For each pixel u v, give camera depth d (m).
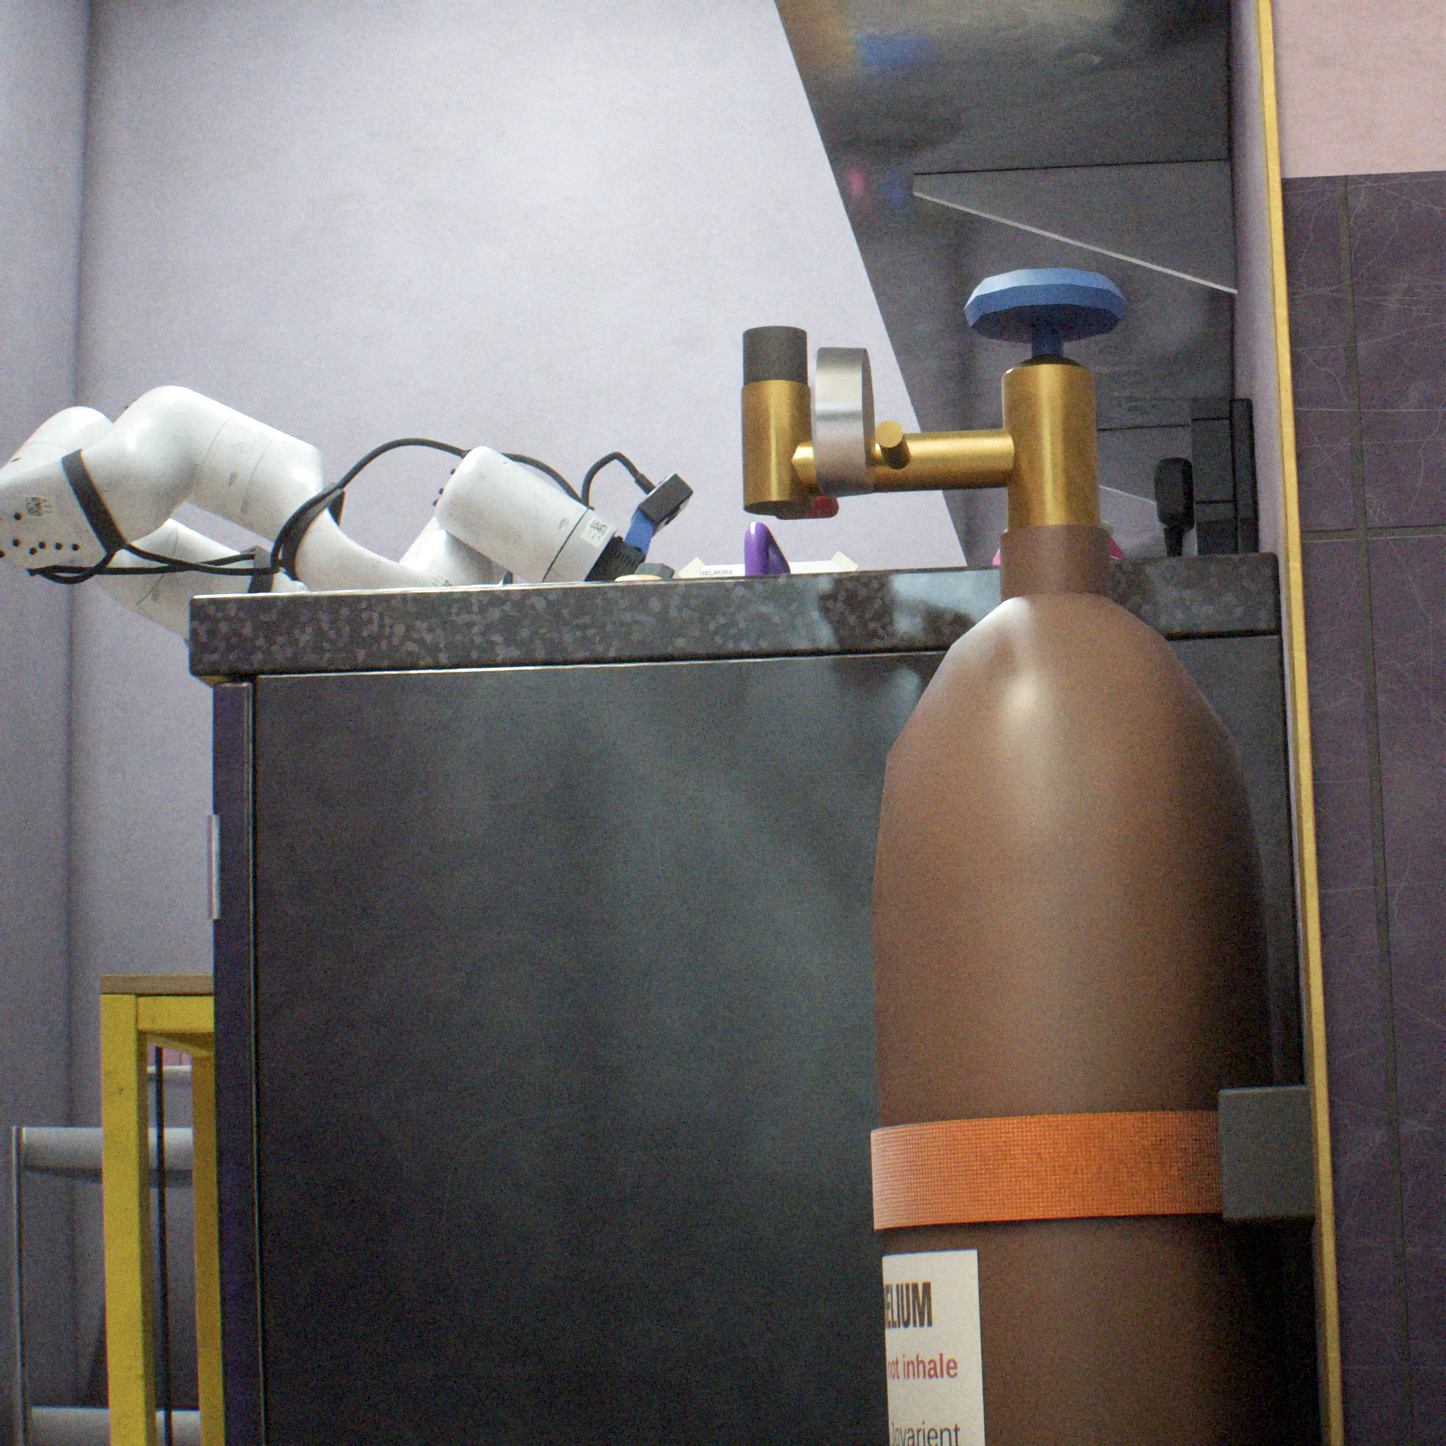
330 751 1.560
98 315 5.117
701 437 5.049
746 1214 1.504
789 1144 1.512
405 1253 1.502
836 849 1.544
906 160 2.471
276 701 1.566
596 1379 1.487
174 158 5.176
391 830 1.550
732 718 1.560
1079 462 1.382
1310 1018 1.172
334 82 5.199
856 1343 1.489
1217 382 3.056
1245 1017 1.305
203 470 3.004
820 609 1.571
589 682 1.565
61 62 5.077
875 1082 1.518
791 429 1.390
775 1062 1.521
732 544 5.009
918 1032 1.293
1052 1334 1.243
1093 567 1.370
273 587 3.090
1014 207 2.492
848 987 1.529
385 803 1.553
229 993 1.535
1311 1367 1.482
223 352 5.098
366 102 5.190
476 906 1.541
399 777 1.556
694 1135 1.513
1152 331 2.899
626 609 1.573
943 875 1.298
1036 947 1.279
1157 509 2.174
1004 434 1.391
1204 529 2.116
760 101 5.174
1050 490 1.376
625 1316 1.494
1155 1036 1.276
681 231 5.127
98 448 2.962
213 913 1.541
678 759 1.556
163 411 3.005
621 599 1.575
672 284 5.107
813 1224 1.502
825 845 1.545
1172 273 2.481
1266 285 1.551
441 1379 1.488
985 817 1.298
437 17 5.221
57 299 5.013
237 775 1.560
